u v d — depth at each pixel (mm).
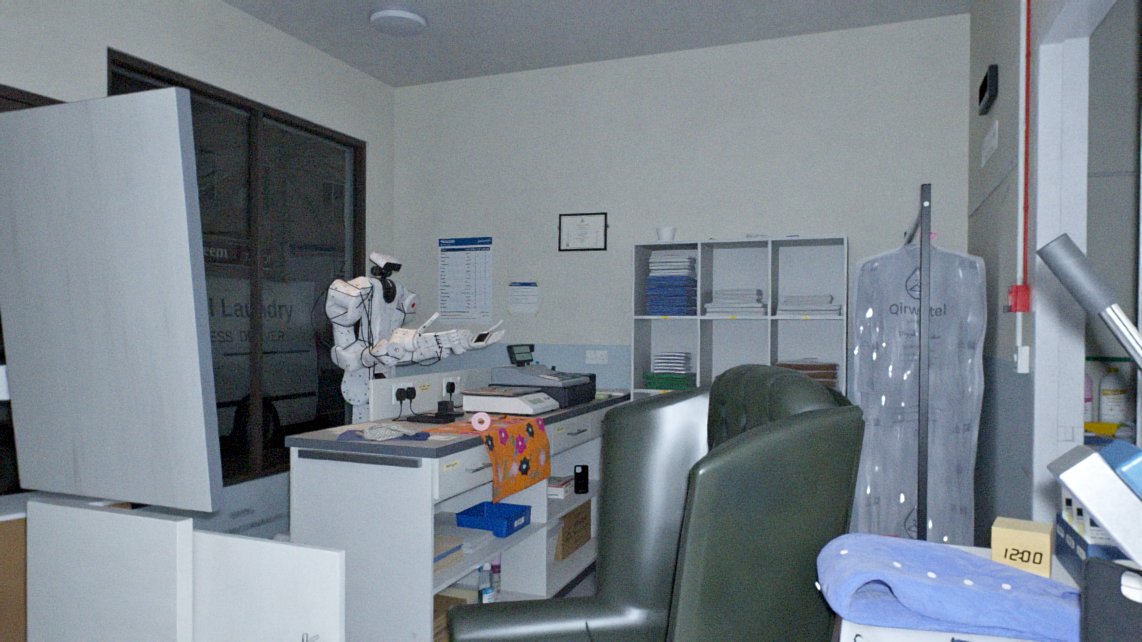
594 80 4803
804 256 4332
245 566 1649
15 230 1745
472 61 4807
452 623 1881
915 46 4120
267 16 4123
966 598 1025
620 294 4751
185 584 1675
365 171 5091
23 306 1765
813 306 4014
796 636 1393
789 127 4367
